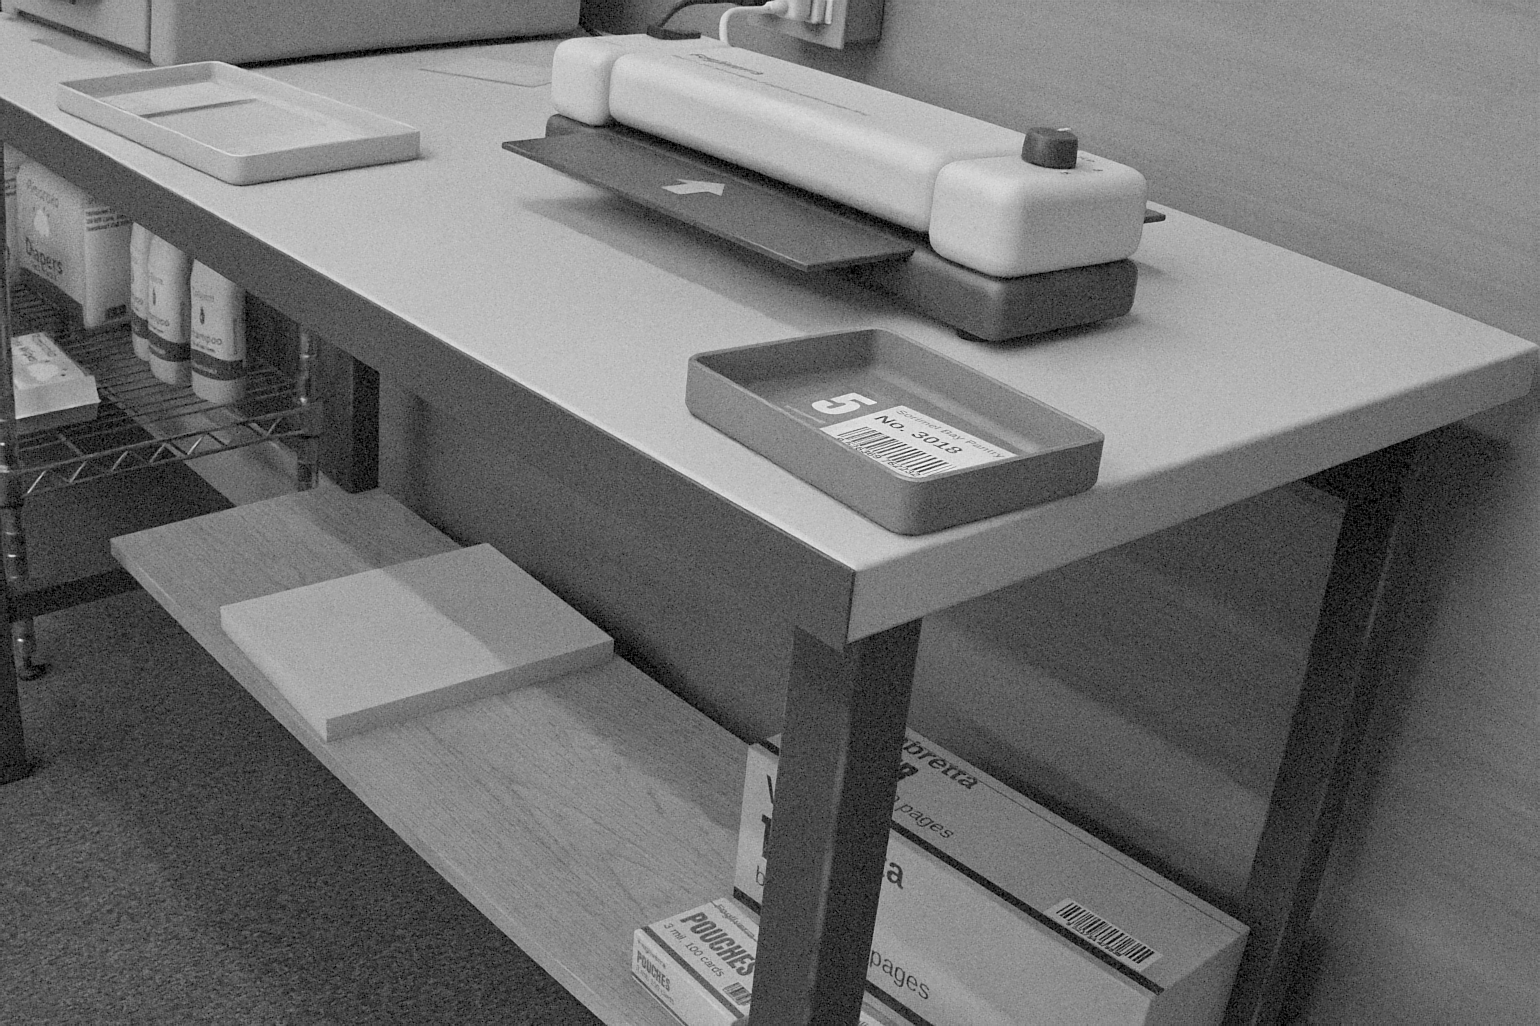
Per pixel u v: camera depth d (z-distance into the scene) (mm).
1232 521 1134
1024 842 1131
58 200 2024
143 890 1535
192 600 1580
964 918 1092
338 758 1378
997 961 1079
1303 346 844
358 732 1413
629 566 1645
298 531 1728
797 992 718
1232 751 1175
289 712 1430
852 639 587
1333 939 1143
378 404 1796
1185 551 1168
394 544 1724
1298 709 1007
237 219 862
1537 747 997
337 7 1230
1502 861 1031
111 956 1447
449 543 1738
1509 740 1011
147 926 1490
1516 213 931
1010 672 1315
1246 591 1138
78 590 1636
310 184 932
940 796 1171
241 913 1526
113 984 1415
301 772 1738
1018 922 1058
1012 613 1300
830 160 822
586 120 956
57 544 2117
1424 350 866
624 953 1203
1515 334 950
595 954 1199
